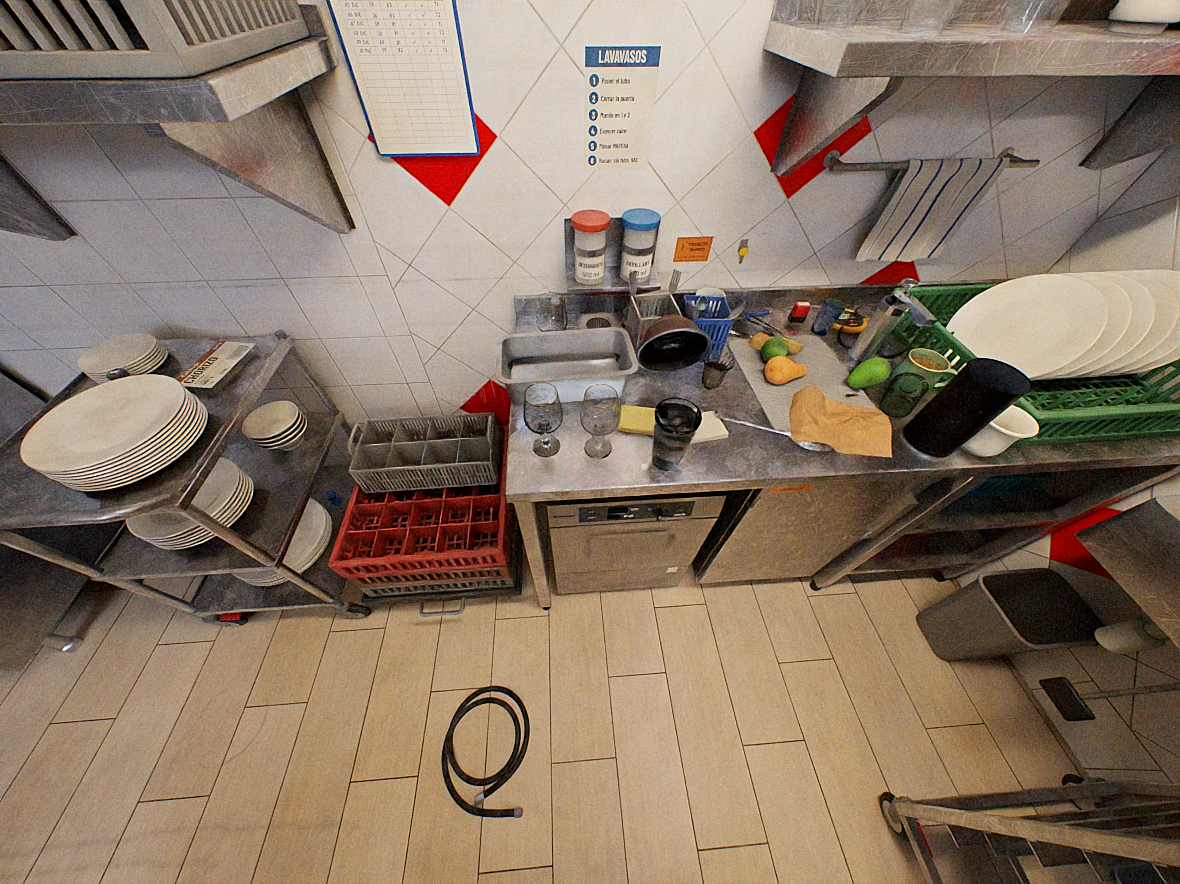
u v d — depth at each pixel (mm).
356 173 897
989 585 1282
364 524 1312
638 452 861
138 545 1083
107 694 1304
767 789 1162
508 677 1340
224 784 1163
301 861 1065
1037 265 1203
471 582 1380
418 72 764
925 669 1361
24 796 1145
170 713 1272
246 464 1258
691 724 1259
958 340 959
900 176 938
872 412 912
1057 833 691
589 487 803
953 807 1028
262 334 1201
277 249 1013
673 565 1318
